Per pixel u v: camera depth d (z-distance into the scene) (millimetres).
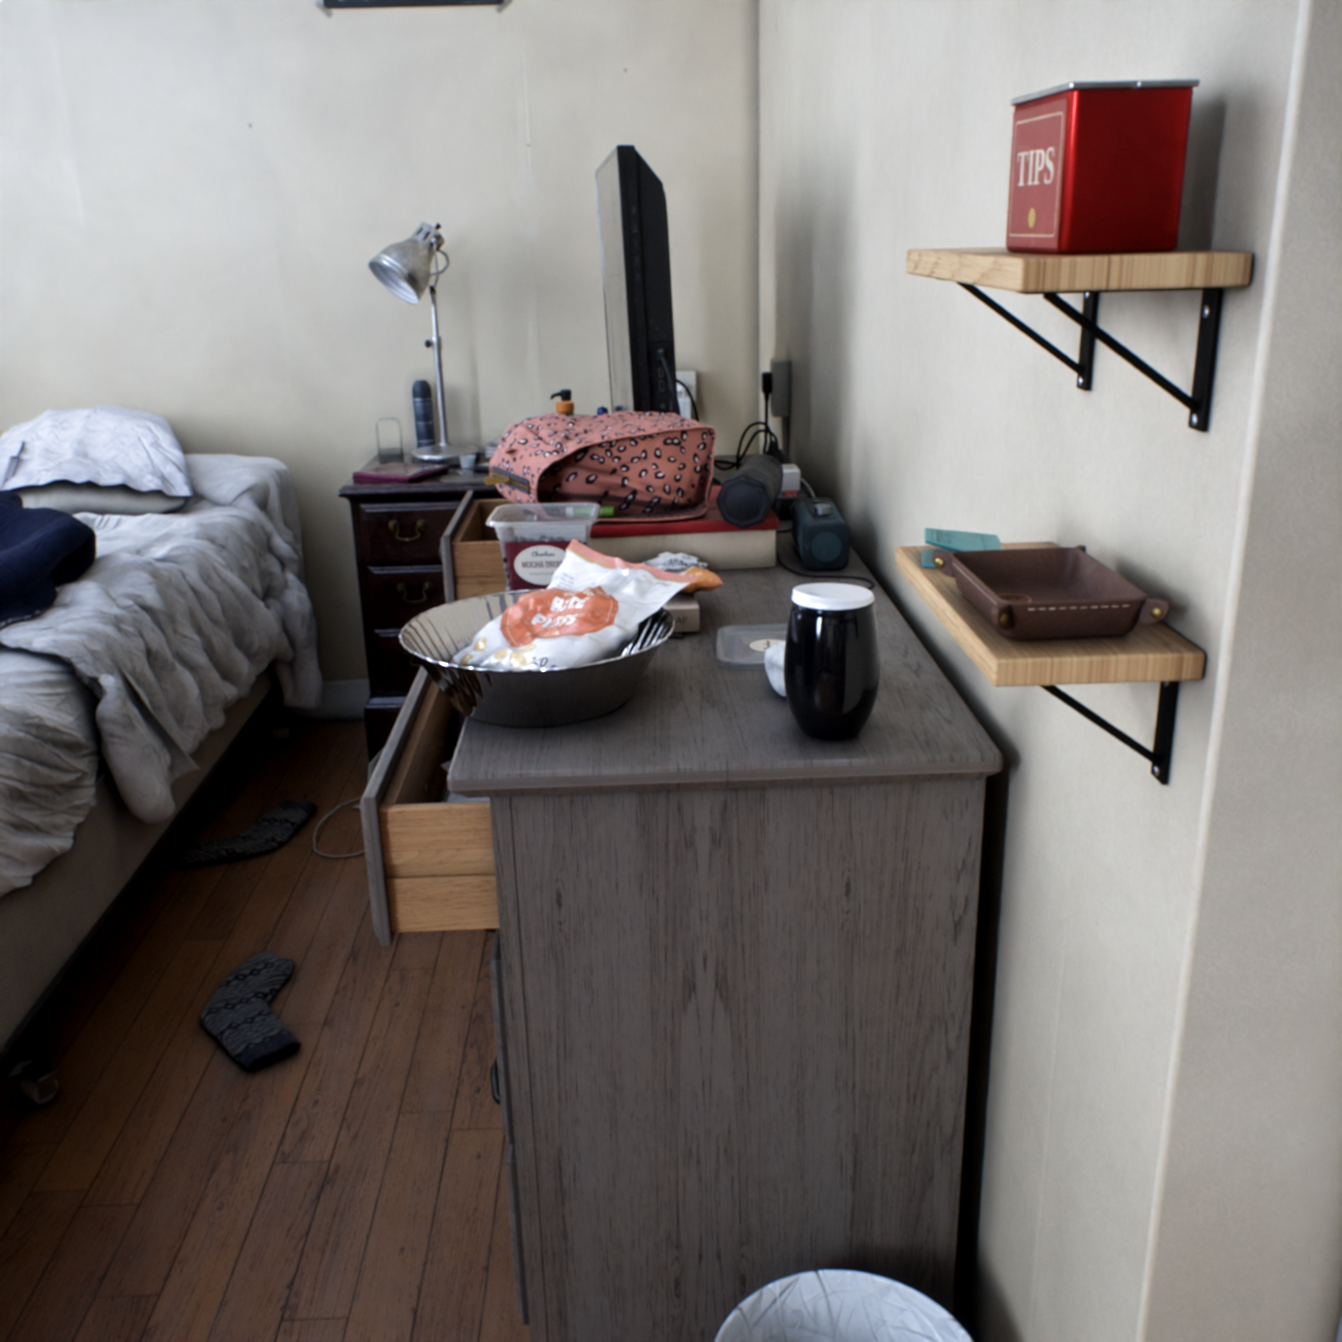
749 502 1700
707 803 1166
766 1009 1239
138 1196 1804
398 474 2957
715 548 1761
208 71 3032
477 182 3130
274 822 2883
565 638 1246
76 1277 1666
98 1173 1851
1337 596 746
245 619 2703
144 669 2234
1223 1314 920
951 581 940
